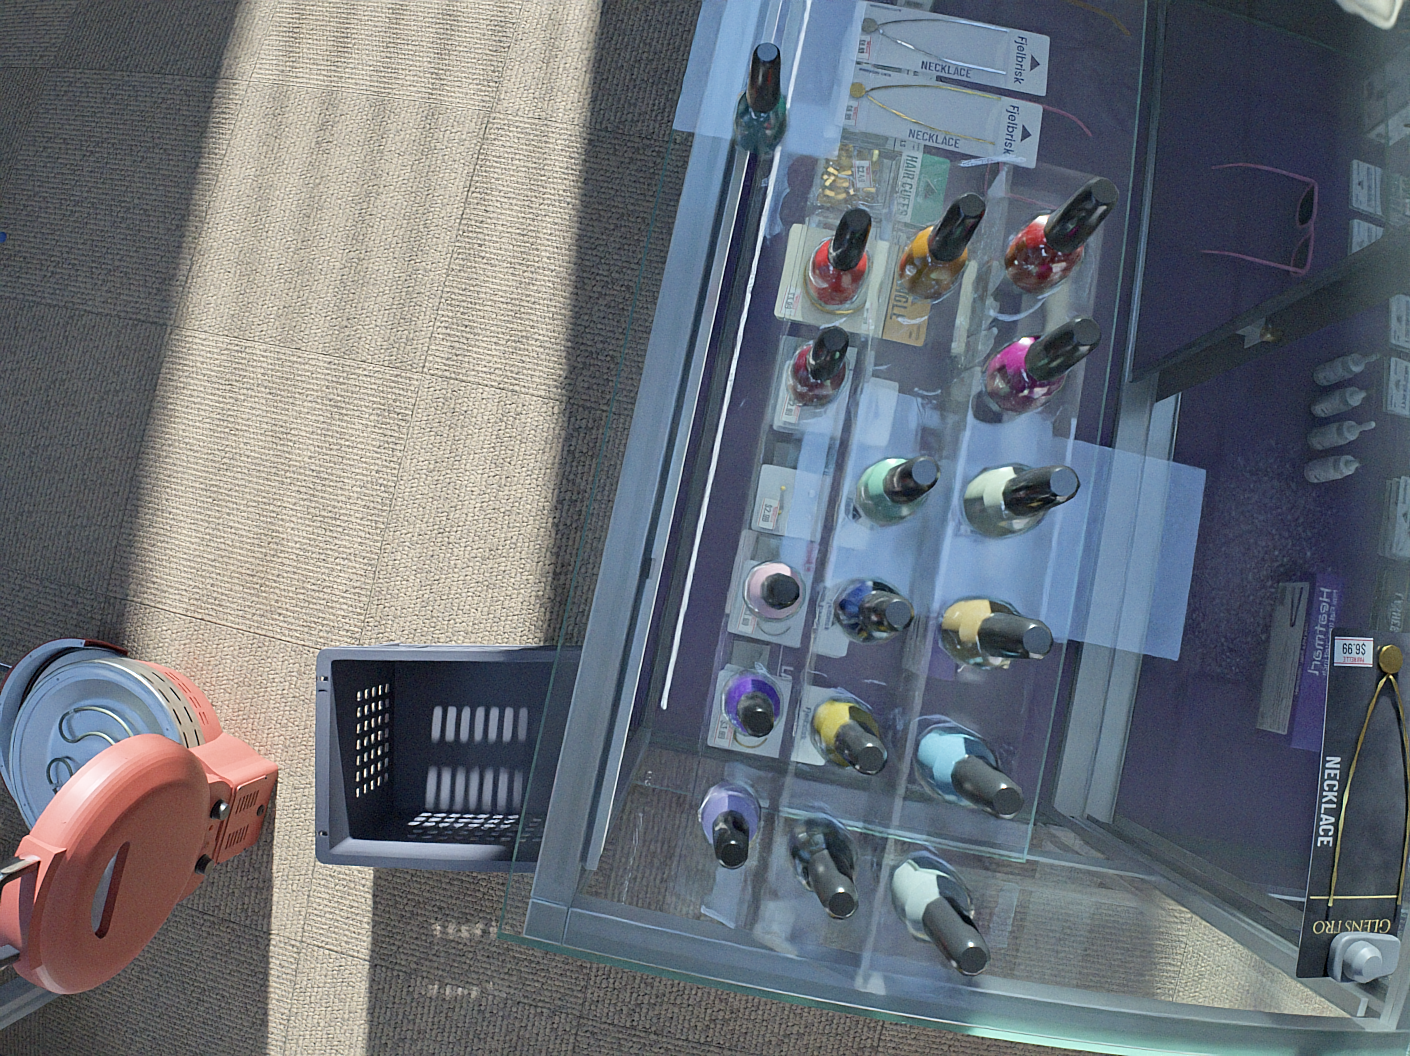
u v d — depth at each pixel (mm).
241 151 1424
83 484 1375
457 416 1376
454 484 1366
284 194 1415
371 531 1362
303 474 1371
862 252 378
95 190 1423
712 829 363
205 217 1414
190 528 1366
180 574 1360
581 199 1405
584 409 1374
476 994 1296
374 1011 1294
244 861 1318
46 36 1458
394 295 1395
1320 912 409
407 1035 1291
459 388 1380
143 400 1387
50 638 1353
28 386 1393
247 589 1355
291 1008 1296
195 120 1431
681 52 1427
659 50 1428
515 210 1405
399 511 1364
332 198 1412
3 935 788
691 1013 1290
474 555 1356
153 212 1417
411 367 1384
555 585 1350
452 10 1441
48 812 835
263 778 1276
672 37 1430
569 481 1364
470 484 1366
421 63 1432
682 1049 1285
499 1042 1289
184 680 1307
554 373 1380
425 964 1301
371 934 1306
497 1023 1291
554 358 1382
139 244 1412
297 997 1297
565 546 1355
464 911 1308
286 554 1359
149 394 1387
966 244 344
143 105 1437
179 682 1283
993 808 271
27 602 1359
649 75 1424
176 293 1402
